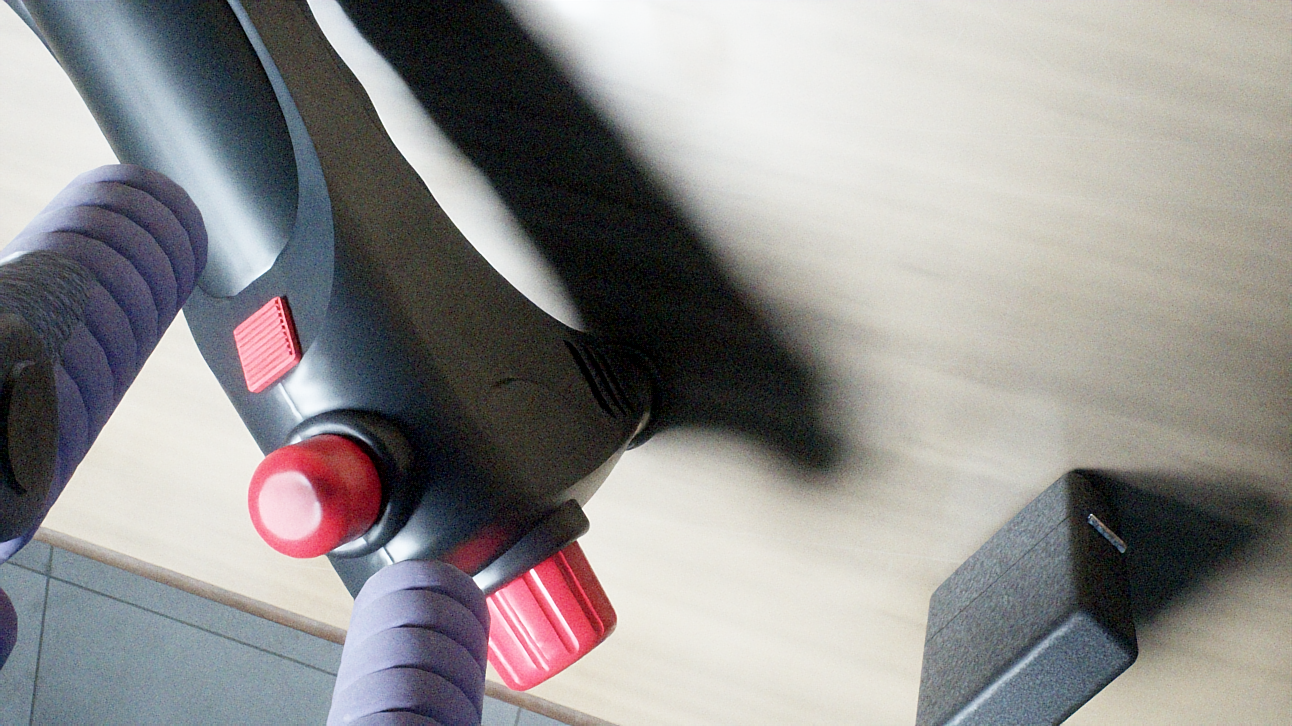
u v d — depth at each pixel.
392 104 0.297
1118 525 0.278
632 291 0.298
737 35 0.278
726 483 0.305
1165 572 0.291
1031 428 0.288
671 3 0.279
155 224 0.134
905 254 0.284
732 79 0.281
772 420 0.299
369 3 0.292
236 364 0.221
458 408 0.218
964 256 0.281
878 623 0.307
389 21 0.292
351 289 0.216
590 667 0.325
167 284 0.132
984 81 0.271
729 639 0.316
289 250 0.221
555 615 0.227
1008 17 0.267
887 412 0.294
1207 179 0.268
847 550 0.304
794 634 0.312
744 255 0.290
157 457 0.333
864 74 0.276
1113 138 0.269
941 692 0.256
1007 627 0.253
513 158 0.295
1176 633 0.294
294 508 0.200
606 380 0.264
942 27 0.270
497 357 0.237
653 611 0.318
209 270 0.226
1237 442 0.281
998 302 0.283
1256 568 0.287
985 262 0.281
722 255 0.291
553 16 0.285
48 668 1.331
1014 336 0.284
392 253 0.226
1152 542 0.290
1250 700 0.295
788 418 0.298
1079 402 0.285
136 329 0.124
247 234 0.222
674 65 0.283
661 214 0.292
